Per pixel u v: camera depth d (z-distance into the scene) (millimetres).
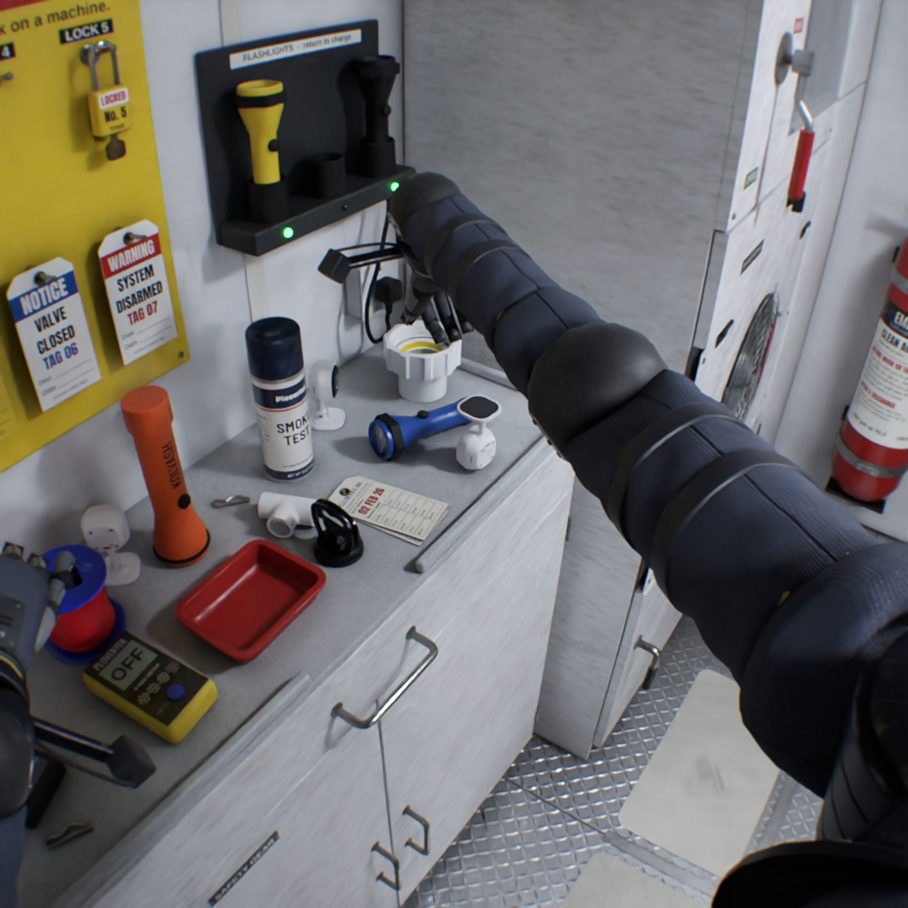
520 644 1261
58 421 768
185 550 825
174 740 654
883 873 162
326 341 1128
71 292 704
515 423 1070
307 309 1065
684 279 948
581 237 1004
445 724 1100
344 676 776
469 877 1413
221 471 975
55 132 636
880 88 1604
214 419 991
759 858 190
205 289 894
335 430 1049
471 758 1287
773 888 197
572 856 1449
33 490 782
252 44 784
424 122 1049
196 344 915
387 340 1073
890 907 147
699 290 943
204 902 698
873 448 1855
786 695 266
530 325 531
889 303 1696
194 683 680
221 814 668
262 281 966
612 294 1022
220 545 870
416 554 869
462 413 930
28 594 489
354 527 824
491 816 1522
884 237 1791
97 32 623
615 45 836
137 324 790
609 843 1470
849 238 1851
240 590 812
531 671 1389
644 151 889
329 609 801
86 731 665
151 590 811
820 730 261
